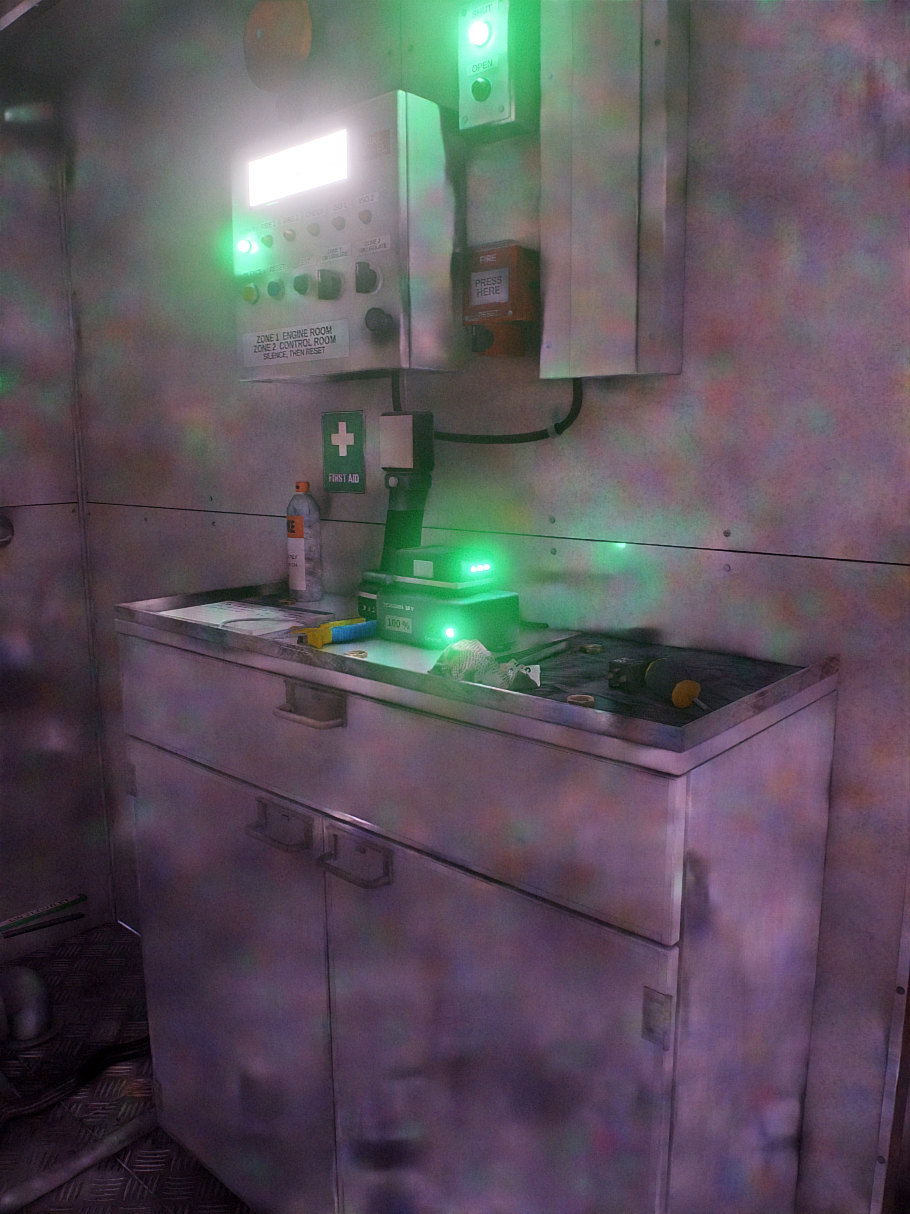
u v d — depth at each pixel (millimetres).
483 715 899
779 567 1053
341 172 1248
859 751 1019
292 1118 1234
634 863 806
